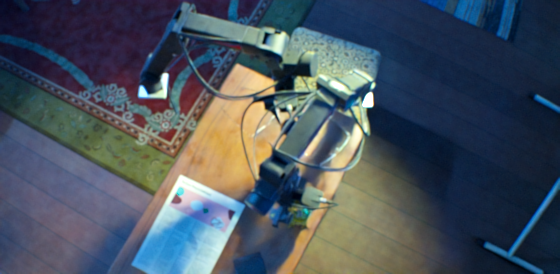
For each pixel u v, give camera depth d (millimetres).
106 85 2504
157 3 2644
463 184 2210
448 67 2406
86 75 2533
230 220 1547
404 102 2362
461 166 2238
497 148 2251
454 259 2105
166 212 1570
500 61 2397
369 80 1485
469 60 2411
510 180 2196
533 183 2181
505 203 2163
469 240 2125
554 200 2144
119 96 2478
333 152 1593
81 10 2670
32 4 2715
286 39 1275
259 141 1623
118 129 2421
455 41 2451
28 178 2379
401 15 2521
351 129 1613
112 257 2226
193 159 1620
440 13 2511
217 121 1657
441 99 2353
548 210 2132
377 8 2544
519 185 2184
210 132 1646
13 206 2339
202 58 2512
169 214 1567
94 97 2488
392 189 2231
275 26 2543
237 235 1530
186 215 1562
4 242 2284
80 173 2368
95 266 2218
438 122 2317
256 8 2587
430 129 2308
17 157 2420
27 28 2663
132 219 2277
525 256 2076
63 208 2317
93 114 2457
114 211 2295
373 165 2274
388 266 2122
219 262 1508
